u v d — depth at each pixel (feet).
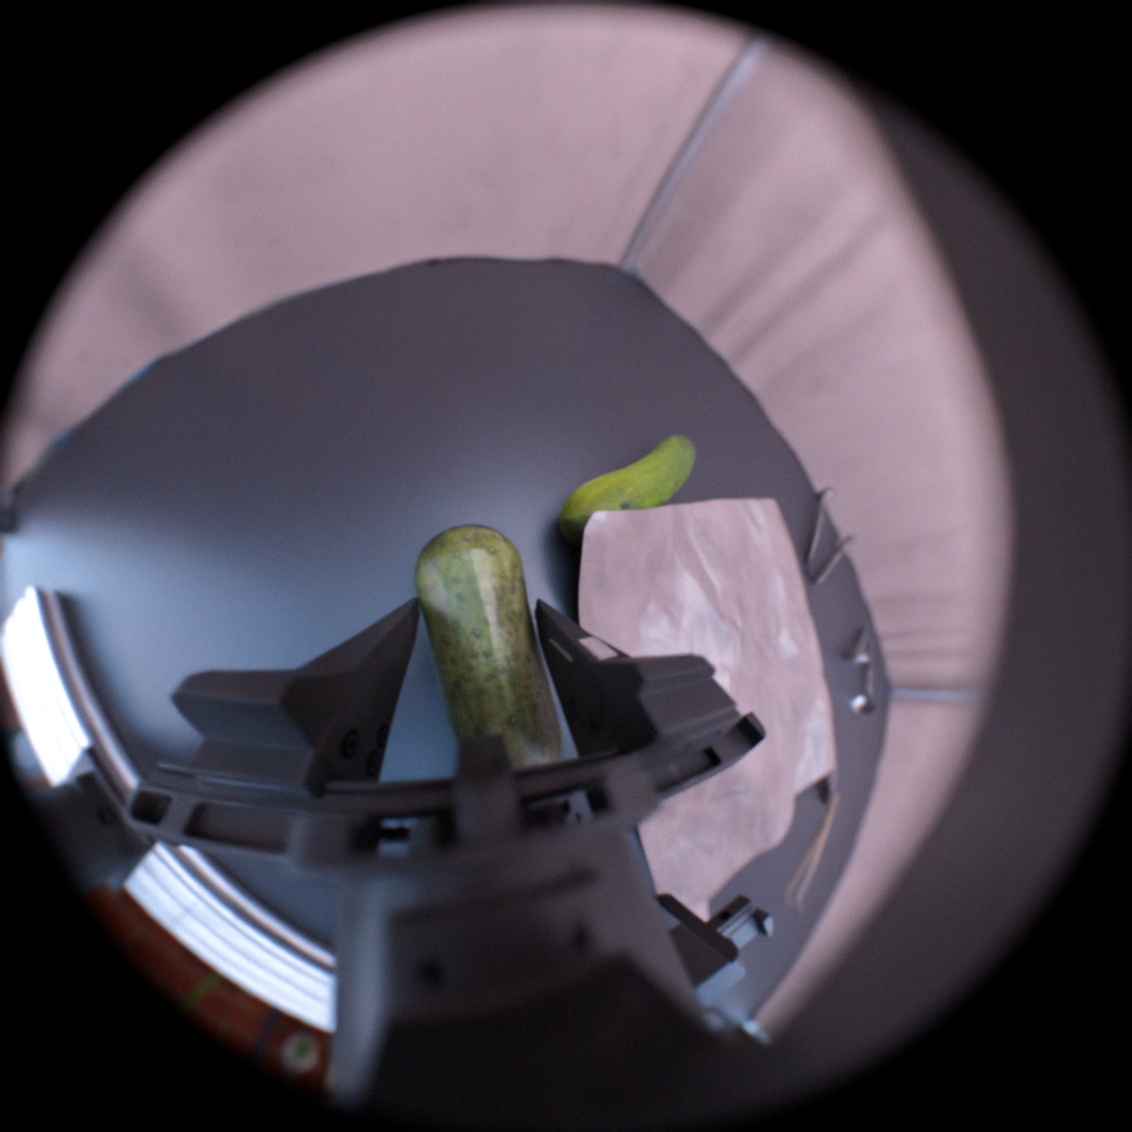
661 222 0.850
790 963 0.592
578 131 0.329
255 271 0.282
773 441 1.218
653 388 0.851
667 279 1.090
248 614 0.314
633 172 0.554
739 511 0.852
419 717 0.399
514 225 0.635
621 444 0.709
